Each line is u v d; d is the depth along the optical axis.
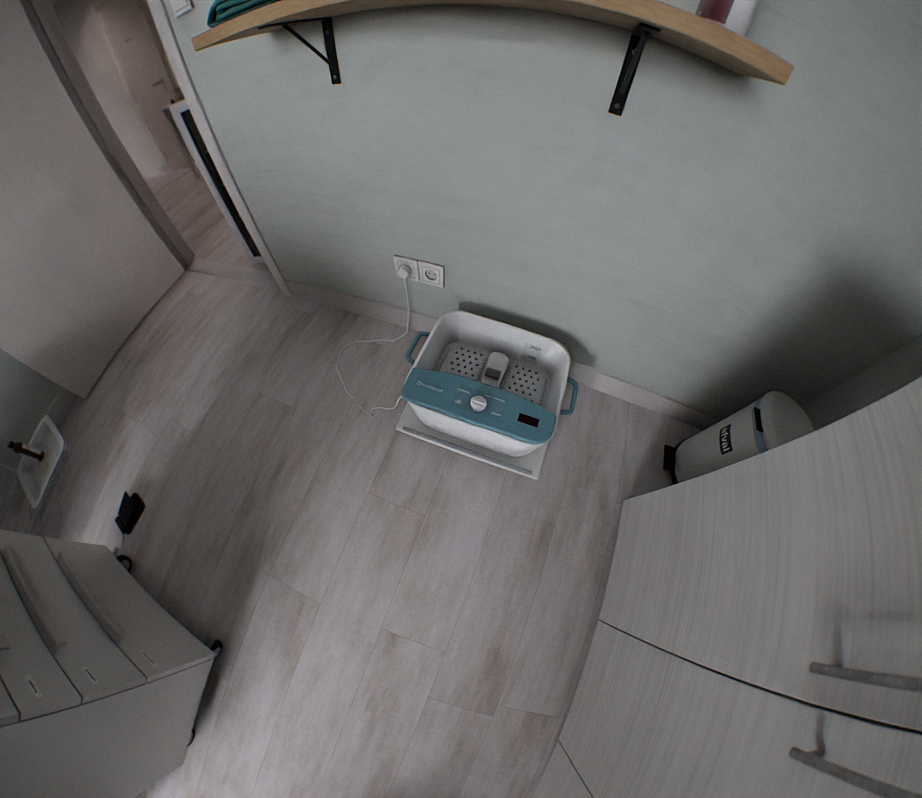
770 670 0.199
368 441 0.923
